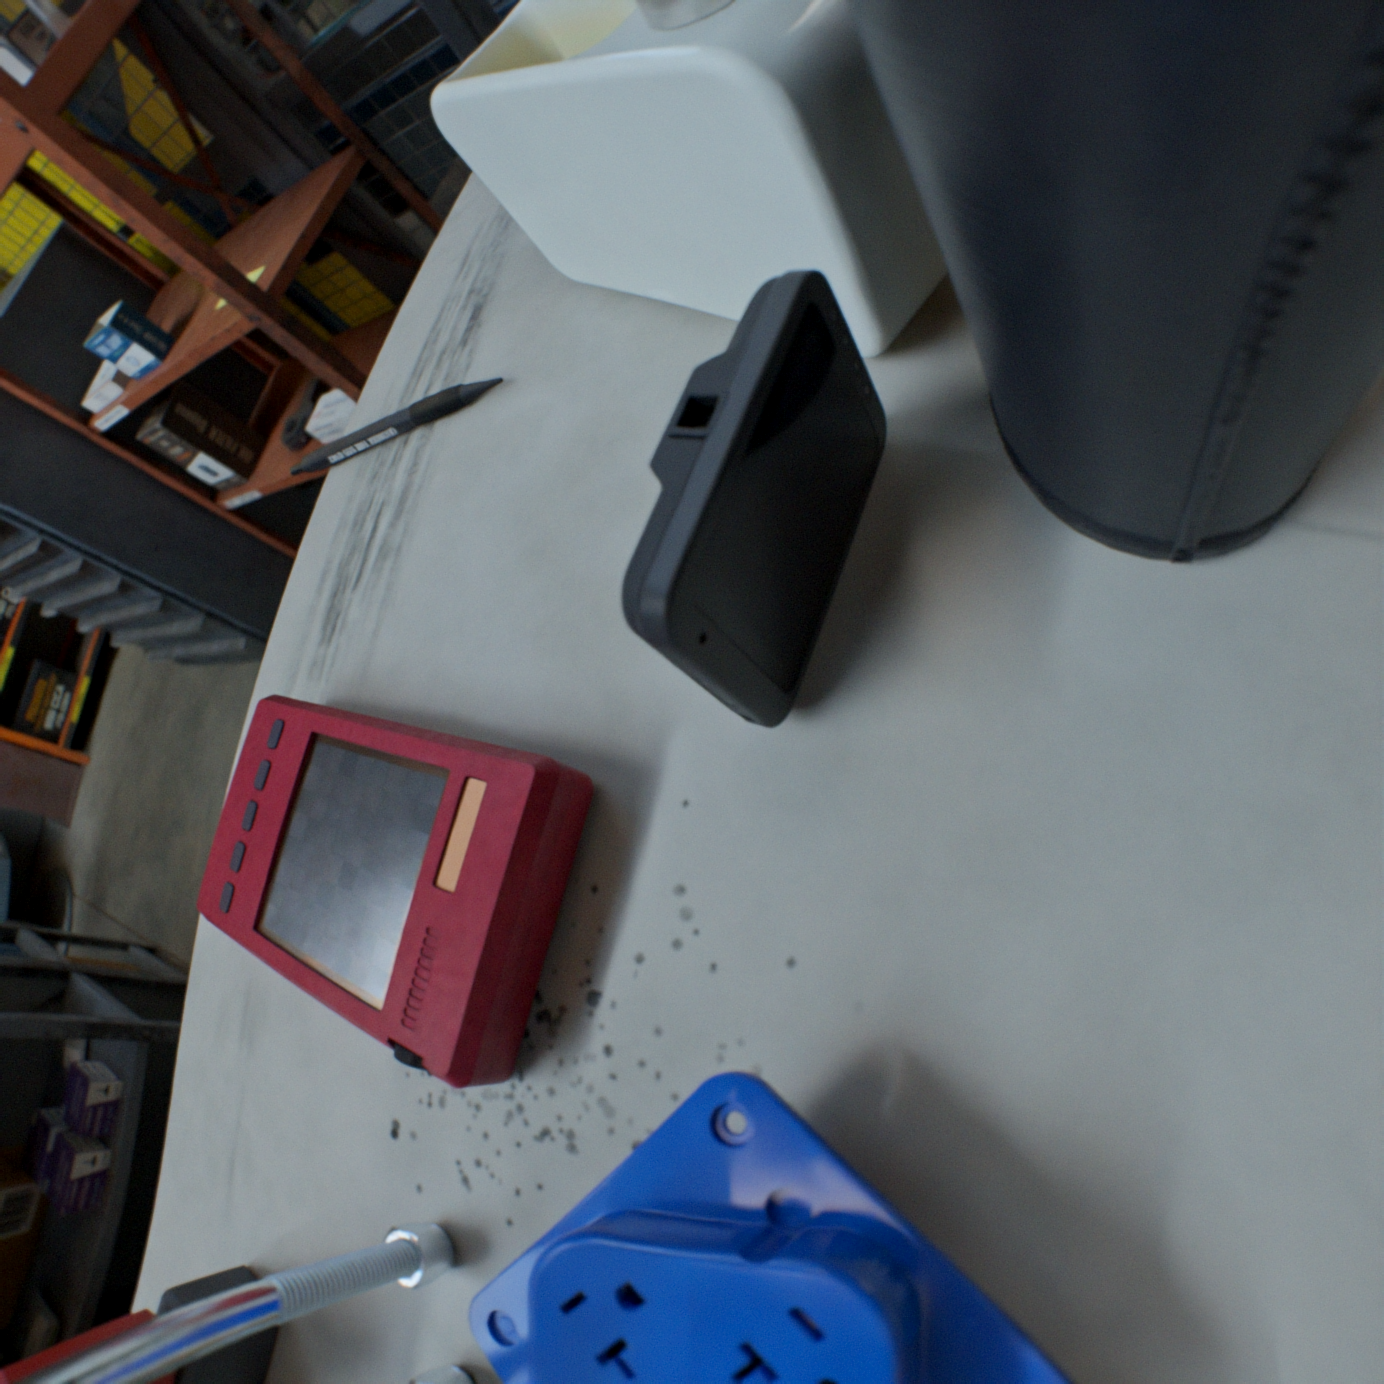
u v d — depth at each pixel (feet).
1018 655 0.575
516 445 0.945
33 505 4.145
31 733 8.261
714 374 0.509
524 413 0.961
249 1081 0.826
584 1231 0.426
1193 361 0.324
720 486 0.474
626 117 0.550
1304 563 0.477
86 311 4.296
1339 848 0.414
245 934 0.773
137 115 4.497
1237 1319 0.360
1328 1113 0.372
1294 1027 0.396
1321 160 0.212
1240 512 0.449
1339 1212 0.354
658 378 0.865
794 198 0.534
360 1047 0.757
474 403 1.026
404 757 0.741
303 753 0.812
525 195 0.808
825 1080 0.540
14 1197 3.850
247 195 4.538
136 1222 5.009
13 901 8.801
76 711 8.694
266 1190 0.761
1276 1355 0.347
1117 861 0.493
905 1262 0.384
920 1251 0.383
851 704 0.630
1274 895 0.428
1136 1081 0.436
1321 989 0.395
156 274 4.613
